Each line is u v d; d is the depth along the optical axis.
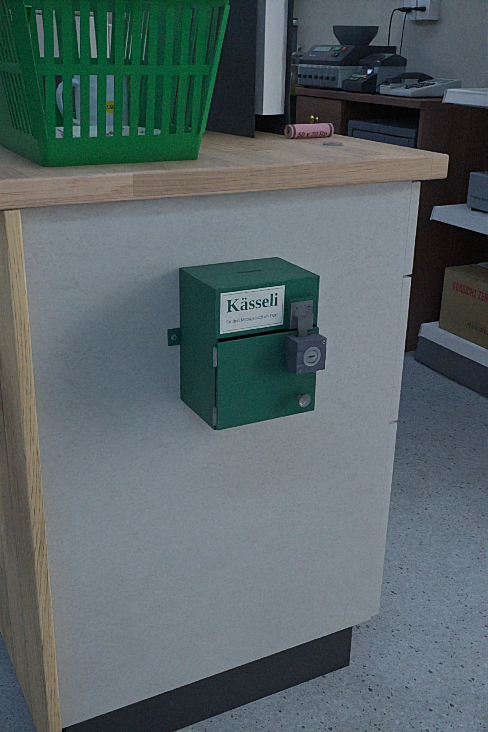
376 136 2.993
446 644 1.574
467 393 2.713
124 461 1.143
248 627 1.362
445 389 2.742
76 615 1.192
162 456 1.170
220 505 1.248
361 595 1.465
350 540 1.405
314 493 1.330
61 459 1.096
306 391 1.102
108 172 0.983
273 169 1.076
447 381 2.808
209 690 1.369
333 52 3.173
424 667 1.514
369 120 3.113
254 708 1.414
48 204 0.955
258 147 1.243
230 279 1.032
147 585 1.234
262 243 1.129
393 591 1.723
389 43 3.493
